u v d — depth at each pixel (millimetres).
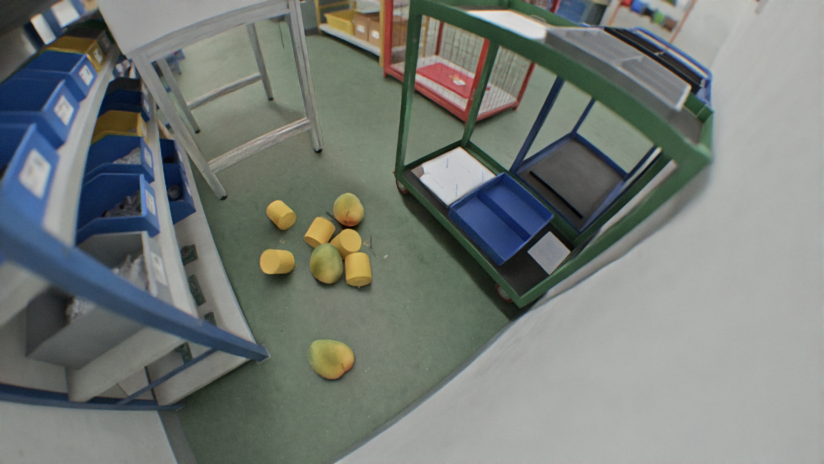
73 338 365
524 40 400
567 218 1042
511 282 895
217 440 733
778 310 59
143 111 890
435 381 852
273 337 932
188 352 785
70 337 358
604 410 151
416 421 571
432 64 1827
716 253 153
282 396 826
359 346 919
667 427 88
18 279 187
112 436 454
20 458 199
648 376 138
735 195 166
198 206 1128
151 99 1049
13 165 185
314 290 1028
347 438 759
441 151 1221
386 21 1521
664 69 397
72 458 308
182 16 585
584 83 355
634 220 390
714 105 480
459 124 1580
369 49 1997
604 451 115
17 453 199
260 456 717
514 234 995
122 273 513
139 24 521
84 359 419
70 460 301
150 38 574
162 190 708
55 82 330
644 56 424
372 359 895
